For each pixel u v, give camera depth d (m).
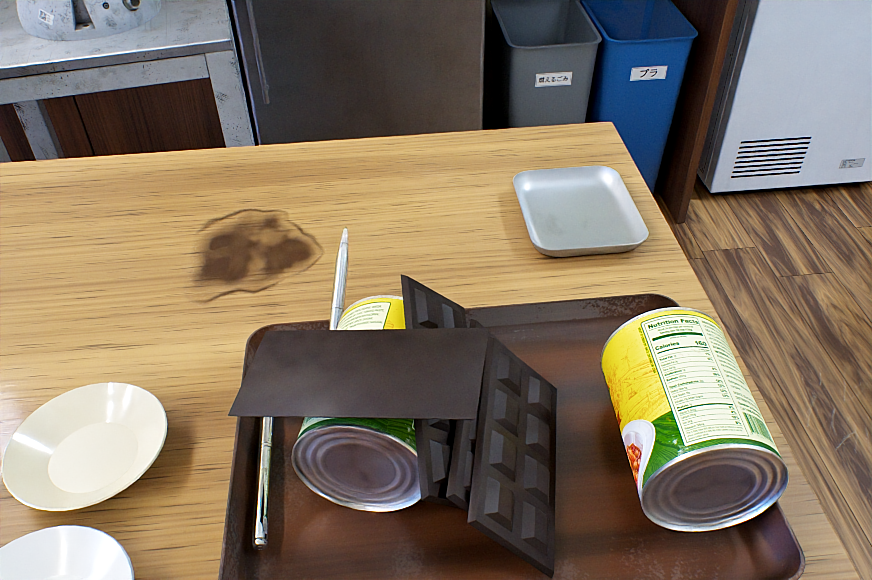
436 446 0.409
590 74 1.921
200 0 1.193
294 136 1.861
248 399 0.411
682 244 2.099
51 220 0.705
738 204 2.232
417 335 0.427
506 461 0.418
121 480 0.478
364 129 1.867
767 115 2.069
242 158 0.778
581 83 1.929
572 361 0.527
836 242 2.092
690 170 2.052
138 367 0.564
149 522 0.468
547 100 1.953
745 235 2.123
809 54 1.962
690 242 2.105
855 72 2.009
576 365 0.524
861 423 1.632
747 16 1.926
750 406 0.408
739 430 0.388
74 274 0.646
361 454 0.412
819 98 2.050
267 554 0.424
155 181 0.750
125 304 0.616
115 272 0.647
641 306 0.551
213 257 0.658
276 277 0.638
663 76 1.937
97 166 0.772
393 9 1.681
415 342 0.423
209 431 0.519
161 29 1.113
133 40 1.086
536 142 0.789
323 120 1.840
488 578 0.410
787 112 2.069
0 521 0.470
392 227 0.686
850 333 1.832
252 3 1.644
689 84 2.001
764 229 2.141
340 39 1.714
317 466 0.426
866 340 1.814
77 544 0.441
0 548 0.434
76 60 1.048
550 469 0.451
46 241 0.681
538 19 2.142
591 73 1.922
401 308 0.461
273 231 0.684
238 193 0.731
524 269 0.639
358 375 0.411
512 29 2.153
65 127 1.799
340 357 0.424
